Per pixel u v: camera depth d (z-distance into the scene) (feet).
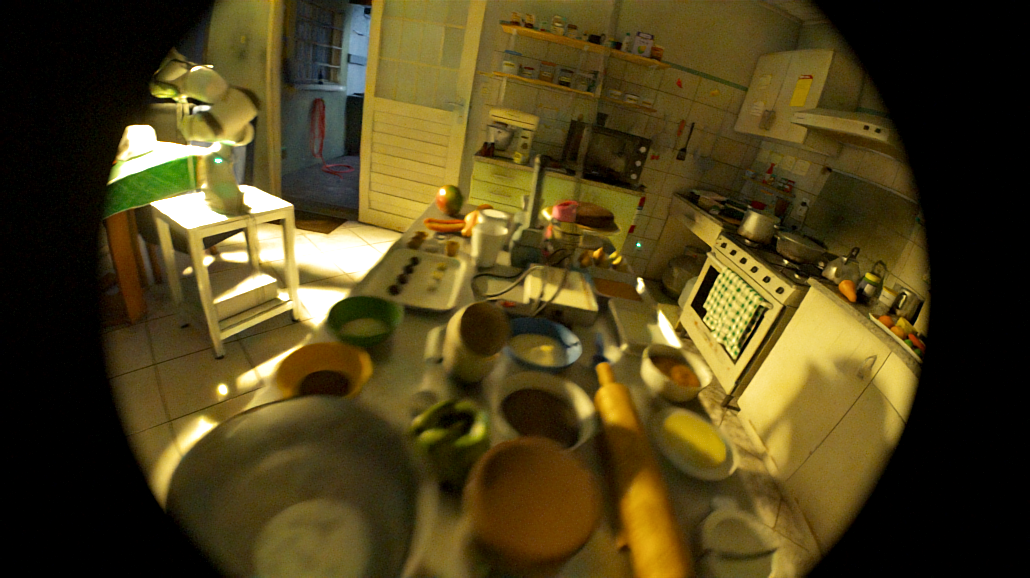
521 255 3.103
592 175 8.820
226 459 0.994
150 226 5.379
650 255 10.870
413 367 1.854
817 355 4.623
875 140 4.406
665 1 7.775
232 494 0.996
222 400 4.381
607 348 2.373
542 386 1.808
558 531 0.855
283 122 12.478
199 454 0.904
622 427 1.525
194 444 0.891
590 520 0.892
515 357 1.905
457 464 1.209
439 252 3.169
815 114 5.584
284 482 1.126
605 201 8.243
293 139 13.393
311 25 12.979
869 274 4.389
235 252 7.686
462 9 8.077
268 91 9.014
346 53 15.567
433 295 2.503
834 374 4.273
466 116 8.793
